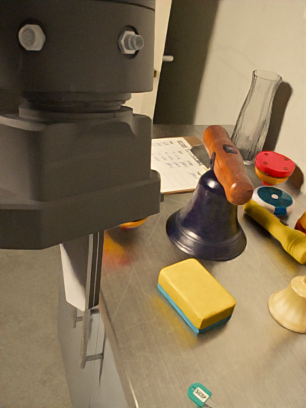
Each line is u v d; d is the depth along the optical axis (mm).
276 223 786
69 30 198
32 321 1650
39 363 1512
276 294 664
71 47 200
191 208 733
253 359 572
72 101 220
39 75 204
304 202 926
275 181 919
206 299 600
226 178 631
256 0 1078
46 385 1450
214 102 1312
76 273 278
